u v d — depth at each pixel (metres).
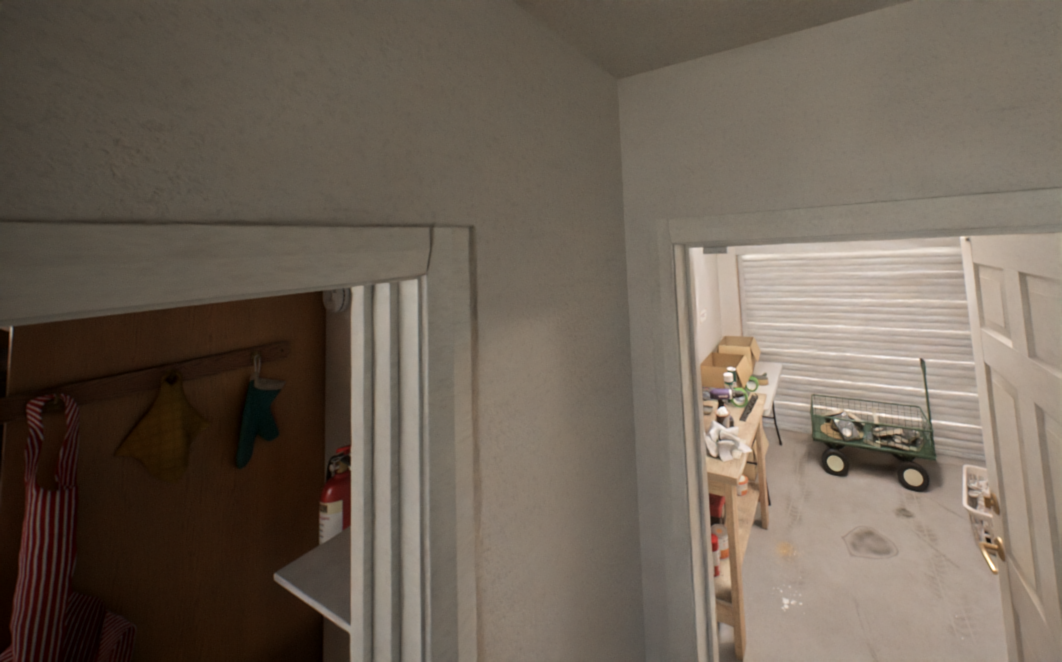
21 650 0.862
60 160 0.247
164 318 1.150
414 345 0.453
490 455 0.531
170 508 1.132
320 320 1.501
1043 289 0.897
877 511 2.735
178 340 1.171
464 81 0.541
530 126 0.660
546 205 0.682
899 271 3.627
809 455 3.469
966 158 0.658
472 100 0.552
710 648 0.881
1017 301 1.014
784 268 4.074
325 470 1.478
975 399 3.305
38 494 0.914
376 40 0.435
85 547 1.001
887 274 3.656
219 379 1.242
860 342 3.718
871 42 0.729
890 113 0.710
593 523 0.734
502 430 0.554
